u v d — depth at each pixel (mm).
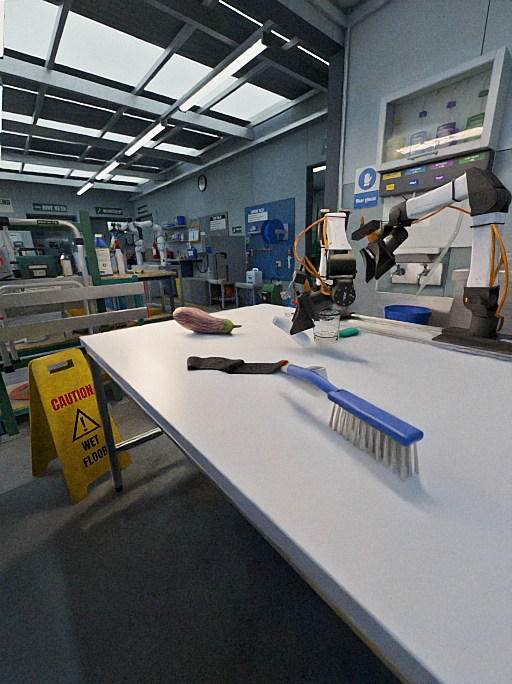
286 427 504
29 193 7624
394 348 880
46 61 2994
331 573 275
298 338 875
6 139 5042
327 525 323
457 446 443
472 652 219
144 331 1168
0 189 7260
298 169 4280
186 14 2252
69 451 1258
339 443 459
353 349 883
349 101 2167
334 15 1958
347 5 1998
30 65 2957
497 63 1430
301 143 4150
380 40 1933
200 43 2908
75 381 1317
